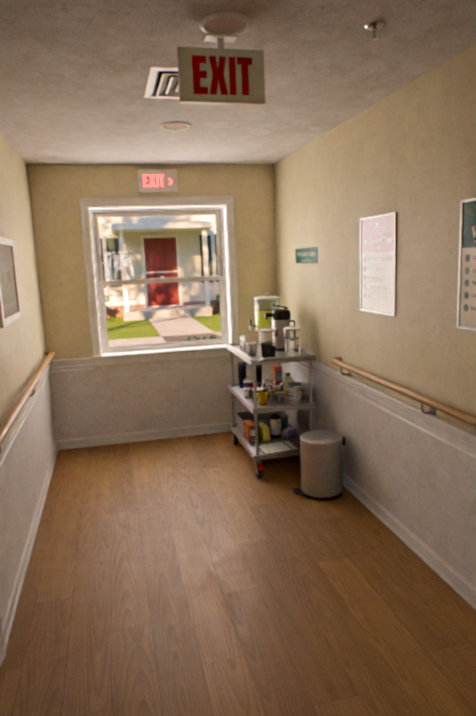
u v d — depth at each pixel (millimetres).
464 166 2380
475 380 2422
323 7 1870
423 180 2691
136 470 4393
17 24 1905
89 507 3758
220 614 2570
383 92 2890
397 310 3034
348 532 3278
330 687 2109
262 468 4073
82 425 4973
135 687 2149
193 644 2376
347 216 3562
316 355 4309
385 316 3173
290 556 3042
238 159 4672
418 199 2747
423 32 2118
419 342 2842
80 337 4845
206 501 3777
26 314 3847
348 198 3526
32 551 3208
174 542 3244
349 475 3855
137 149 4090
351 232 3523
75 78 2480
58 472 4418
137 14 1865
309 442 3676
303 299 4497
